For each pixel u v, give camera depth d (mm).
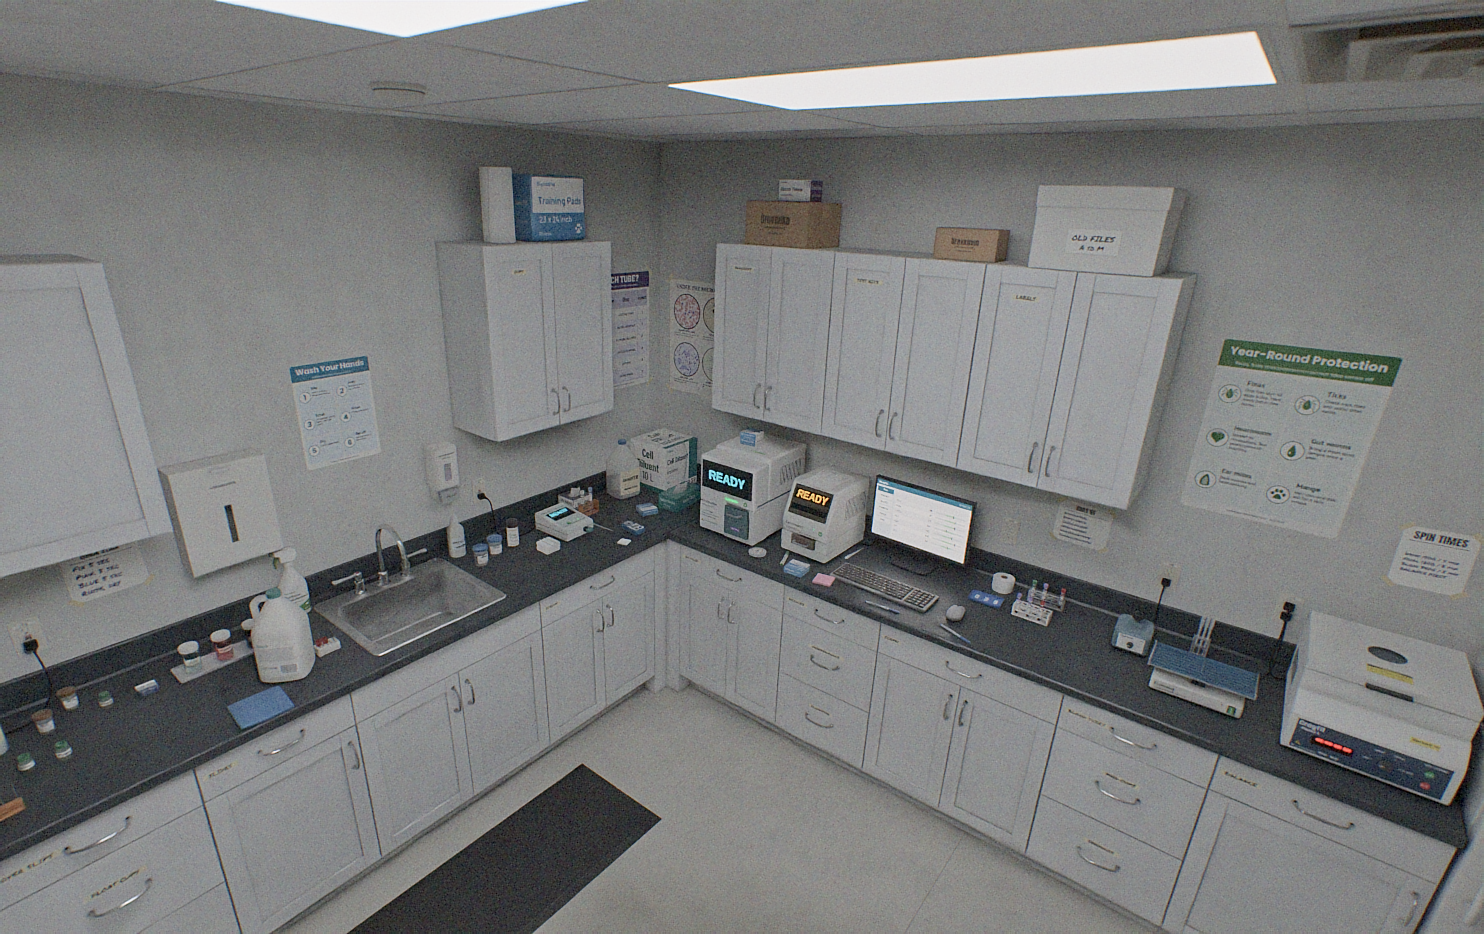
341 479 2837
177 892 2127
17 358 1791
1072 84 1550
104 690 2293
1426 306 2136
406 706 2607
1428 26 1010
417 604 3062
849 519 3299
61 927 1915
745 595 3342
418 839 2898
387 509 3023
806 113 2240
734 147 3459
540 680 3119
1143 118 2119
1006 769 2736
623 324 3831
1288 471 2439
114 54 1535
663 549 3579
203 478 2358
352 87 1920
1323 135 2178
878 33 1146
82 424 1919
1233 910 2349
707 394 3963
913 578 3144
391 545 3077
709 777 3267
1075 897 2734
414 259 2856
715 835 2966
